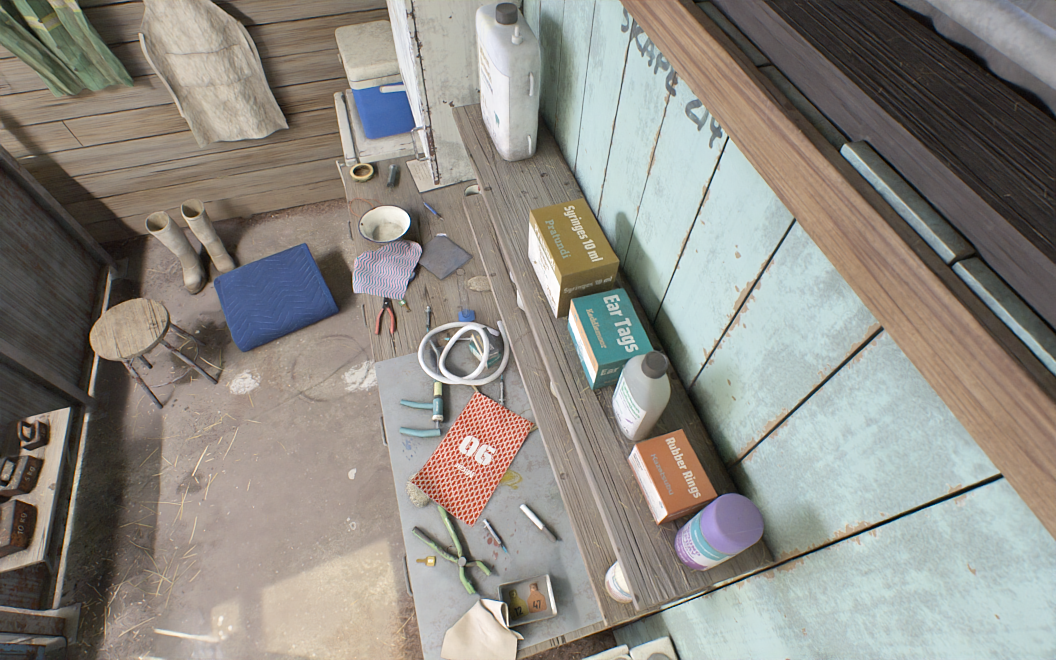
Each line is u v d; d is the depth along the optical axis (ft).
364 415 8.476
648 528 2.597
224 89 8.280
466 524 4.857
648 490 2.590
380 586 7.110
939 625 1.670
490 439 5.306
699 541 2.222
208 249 9.823
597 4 2.959
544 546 4.761
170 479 7.864
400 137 7.988
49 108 8.070
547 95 4.198
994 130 1.490
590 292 3.151
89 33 7.036
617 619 3.271
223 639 6.746
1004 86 1.611
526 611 4.457
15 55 7.090
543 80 4.205
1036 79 1.594
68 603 6.945
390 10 5.576
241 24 7.671
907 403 1.591
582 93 3.480
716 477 2.743
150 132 8.799
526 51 3.400
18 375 7.219
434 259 6.562
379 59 7.151
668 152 2.592
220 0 7.585
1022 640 1.413
